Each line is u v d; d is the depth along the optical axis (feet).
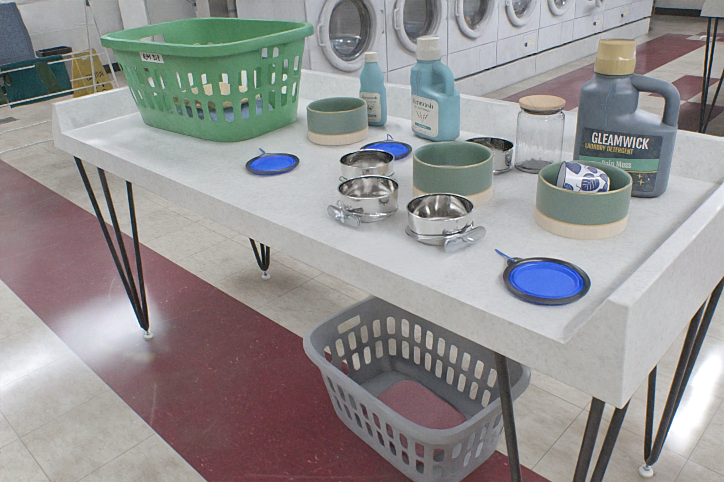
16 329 7.786
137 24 21.822
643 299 2.484
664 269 2.622
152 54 5.339
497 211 3.841
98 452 5.808
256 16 12.691
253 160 4.873
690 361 4.635
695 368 6.372
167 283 8.626
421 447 5.442
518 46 17.393
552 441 5.613
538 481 5.220
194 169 4.865
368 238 3.613
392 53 13.656
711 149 4.048
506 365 3.117
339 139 5.163
